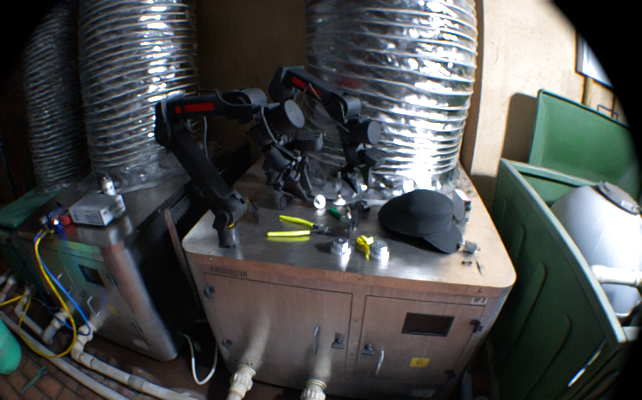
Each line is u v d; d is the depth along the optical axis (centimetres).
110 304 106.7
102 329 125.7
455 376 88.7
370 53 77.8
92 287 104.0
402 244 81.3
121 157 122.4
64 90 136.7
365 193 104.1
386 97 84.5
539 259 82.7
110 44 93.3
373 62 79.3
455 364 85.1
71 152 162.5
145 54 102.9
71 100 145.1
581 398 49.9
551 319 69.8
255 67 166.3
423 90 81.1
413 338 81.5
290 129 57.8
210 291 89.1
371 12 70.1
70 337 131.3
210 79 175.7
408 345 83.7
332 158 106.9
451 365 85.3
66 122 149.4
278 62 161.9
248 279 83.1
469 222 89.4
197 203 135.7
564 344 59.5
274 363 104.7
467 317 72.8
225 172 155.1
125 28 91.6
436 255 76.6
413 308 75.1
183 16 108.8
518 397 78.1
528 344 82.8
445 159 101.6
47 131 142.7
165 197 112.8
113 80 103.5
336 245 77.7
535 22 87.9
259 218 90.7
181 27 110.3
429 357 85.0
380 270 73.1
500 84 115.7
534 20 87.5
